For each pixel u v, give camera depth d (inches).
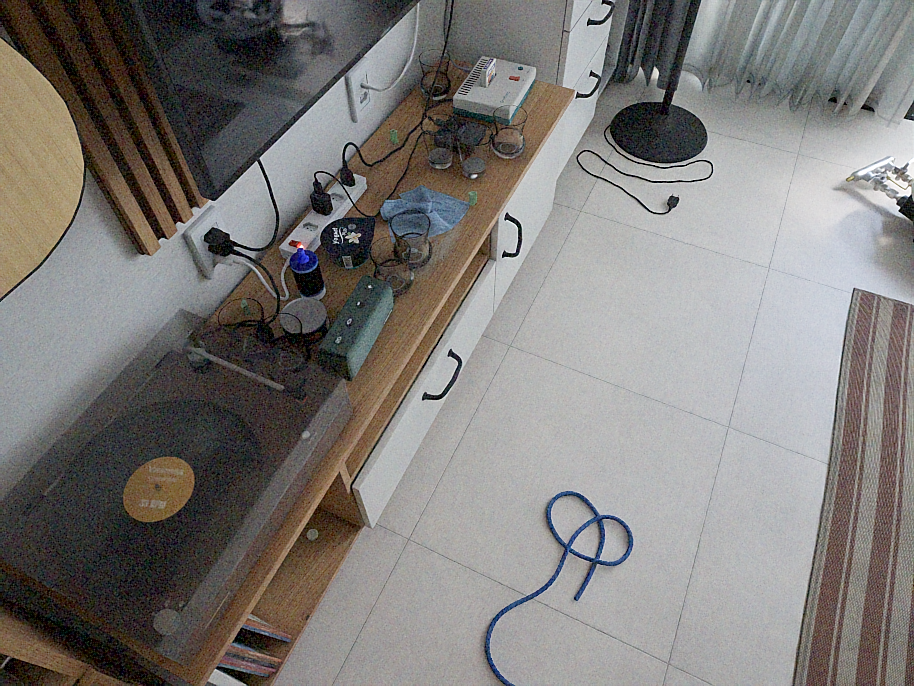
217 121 32.53
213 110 32.02
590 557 56.66
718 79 95.96
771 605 54.81
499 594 55.57
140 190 37.38
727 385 67.91
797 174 87.88
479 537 58.54
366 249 49.30
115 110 33.81
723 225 82.15
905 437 63.77
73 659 30.73
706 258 78.77
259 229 50.60
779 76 96.17
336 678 51.84
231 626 35.11
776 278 76.73
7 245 25.33
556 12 61.69
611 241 80.66
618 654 52.68
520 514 59.79
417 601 55.29
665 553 57.52
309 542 53.35
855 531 58.22
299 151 51.88
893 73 90.33
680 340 71.46
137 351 42.92
